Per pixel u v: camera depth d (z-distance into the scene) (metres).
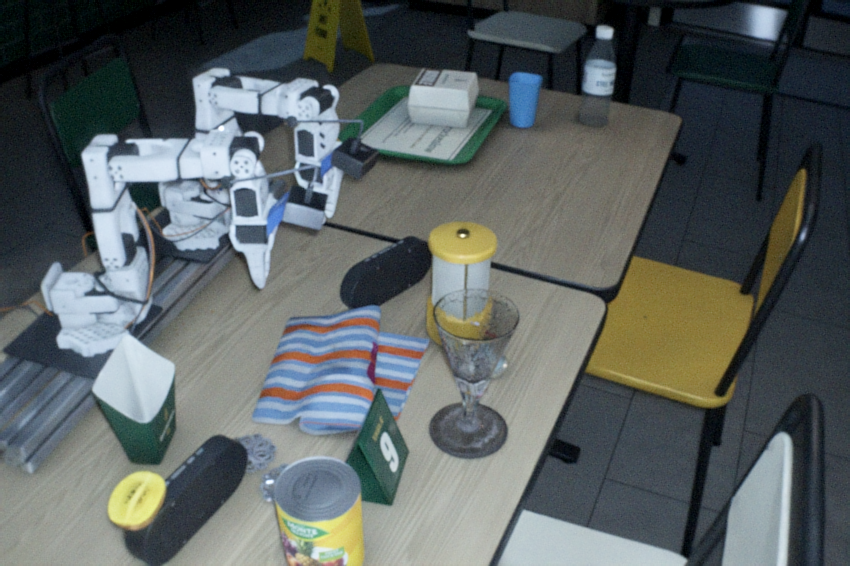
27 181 2.994
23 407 0.890
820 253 2.670
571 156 1.488
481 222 1.271
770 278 1.330
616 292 1.142
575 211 1.310
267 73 4.016
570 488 1.784
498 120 1.623
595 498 1.760
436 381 0.953
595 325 1.052
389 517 0.782
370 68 1.875
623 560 1.080
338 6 3.879
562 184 1.390
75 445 0.845
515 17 3.344
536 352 1.003
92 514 0.767
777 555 0.713
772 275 1.323
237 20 4.857
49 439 0.828
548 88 3.107
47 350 0.907
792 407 0.845
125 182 0.866
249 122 3.475
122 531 0.752
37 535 0.740
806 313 2.368
